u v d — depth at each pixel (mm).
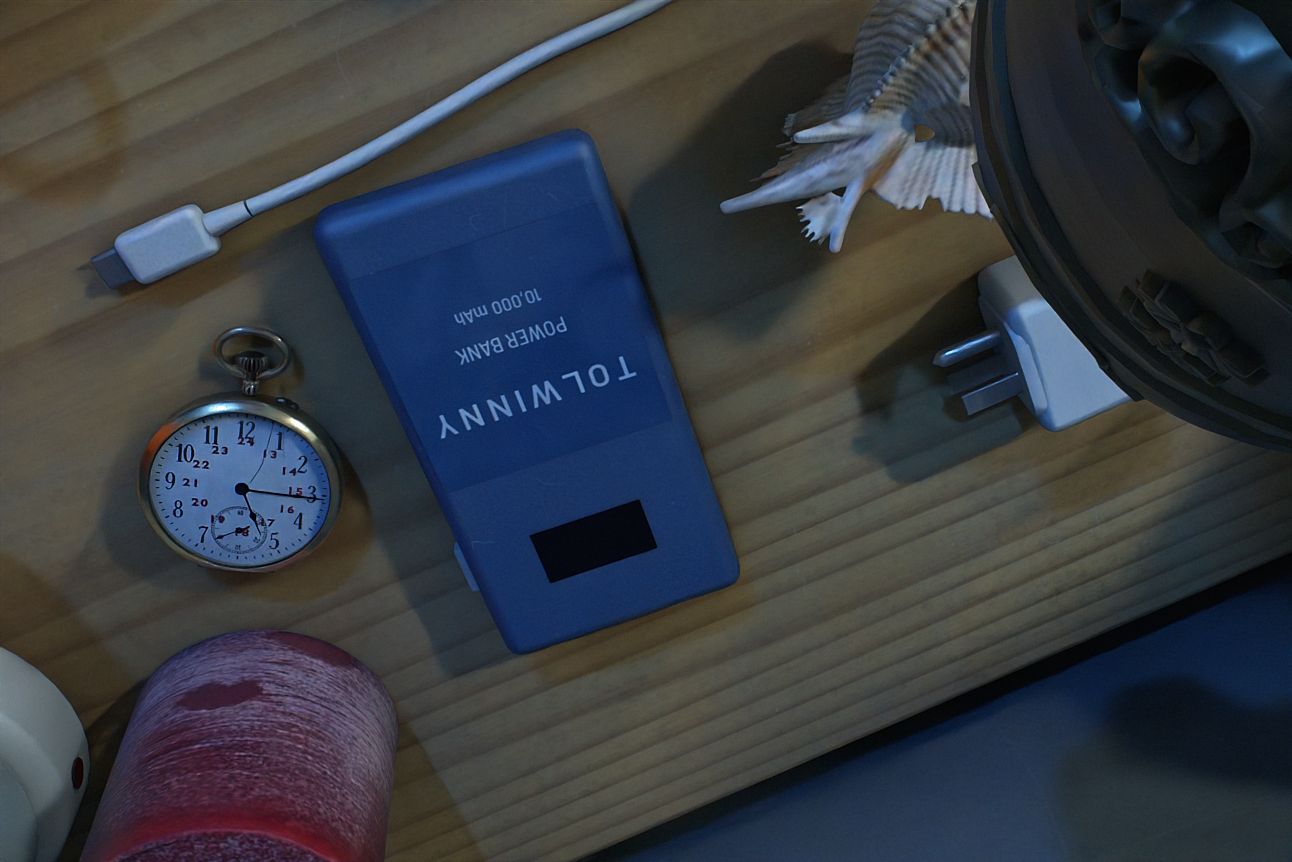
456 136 314
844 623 401
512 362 324
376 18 299
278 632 363
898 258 349
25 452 330
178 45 294
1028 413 379
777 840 426
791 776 447
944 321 360
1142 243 73
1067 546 403
